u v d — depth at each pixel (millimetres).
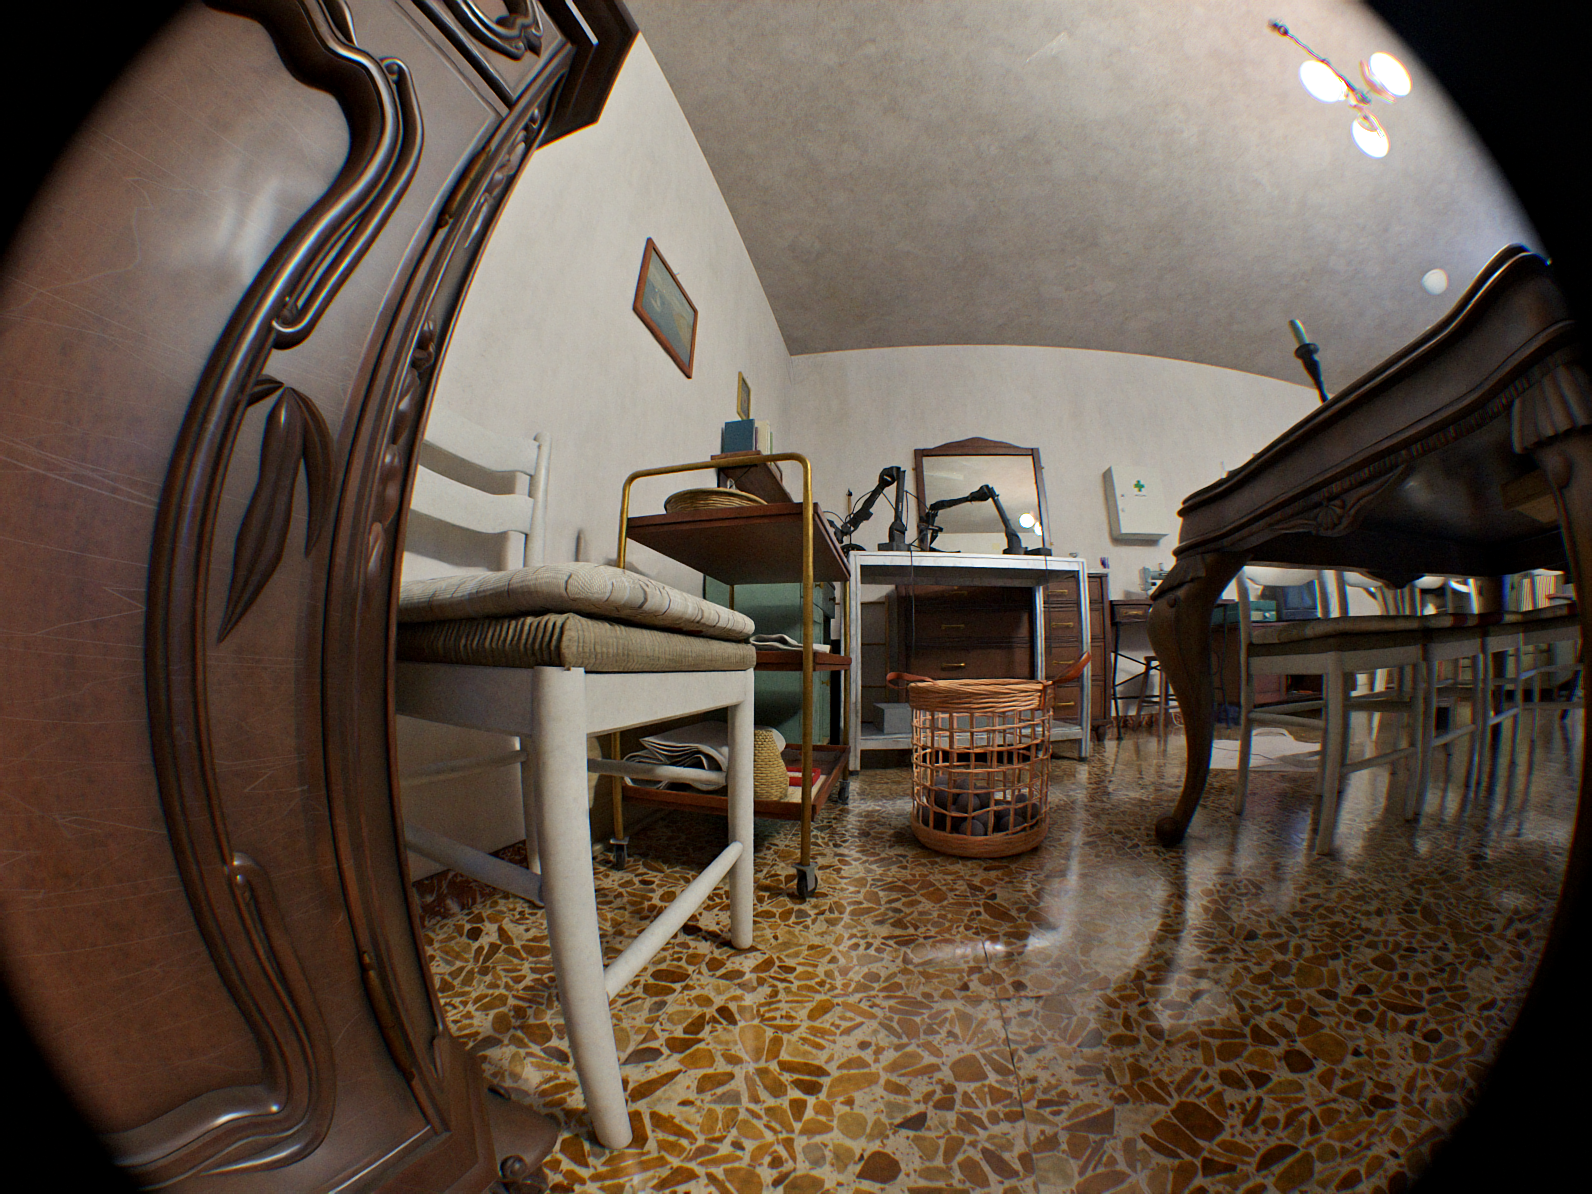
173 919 56
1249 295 1686
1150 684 2565
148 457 64
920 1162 226
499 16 123
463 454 622
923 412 3087
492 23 115
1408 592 673
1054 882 760
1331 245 925
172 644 75
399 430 201
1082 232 1774
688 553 1147
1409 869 271
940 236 2054
